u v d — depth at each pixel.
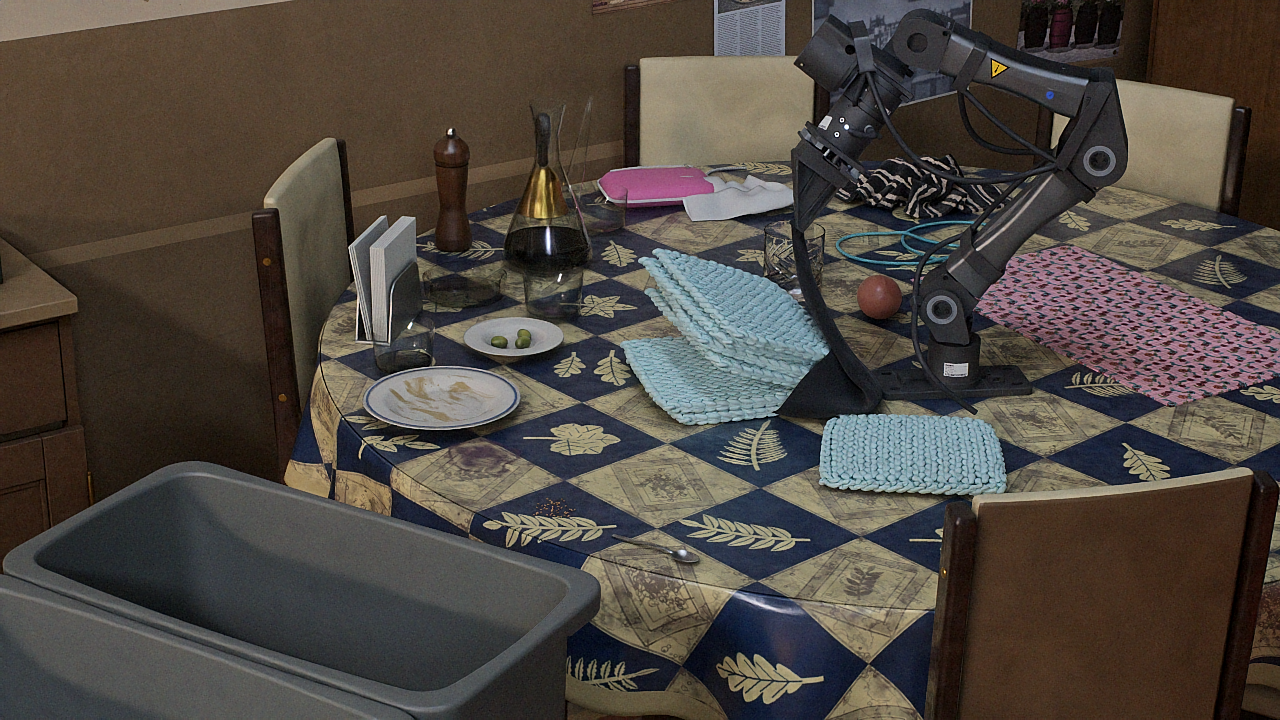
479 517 2.338
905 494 2.397
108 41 3.173
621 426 2.558
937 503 2.377
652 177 3.346
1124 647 2.132
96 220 3.255
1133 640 2.131
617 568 2.237
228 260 3.410
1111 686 2.146
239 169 3.369
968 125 2.550
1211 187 3.387
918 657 2.174
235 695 1.813
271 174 3.405
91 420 3.359
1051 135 3.515
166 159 3.290
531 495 2.384
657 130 3.544
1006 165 4.385
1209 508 2.081
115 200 3.263
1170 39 4.427
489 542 2.334
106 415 3.372
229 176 3.363
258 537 2.140
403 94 3.500
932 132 4.231
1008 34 4.267
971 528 2.016
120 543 2.094
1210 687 2.183
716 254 3.122
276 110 3.374
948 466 2.426
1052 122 3.506
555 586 1.959
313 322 2.985
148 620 1.874
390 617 2.088
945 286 2.608
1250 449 2.518
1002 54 2.489
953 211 3.318
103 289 3.299
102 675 1.892
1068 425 2.576
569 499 2.376
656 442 2.517
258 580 2.159
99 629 1.874
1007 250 2.572
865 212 3.308
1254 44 4.251
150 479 2.128
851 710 2.204
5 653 1.940
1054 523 2.039
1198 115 3.364
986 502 2.021
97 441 3.377
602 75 3.720
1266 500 2.087
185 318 3.399
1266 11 4.209
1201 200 3.397
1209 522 2.090
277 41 3.336
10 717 1.965
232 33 3.287
